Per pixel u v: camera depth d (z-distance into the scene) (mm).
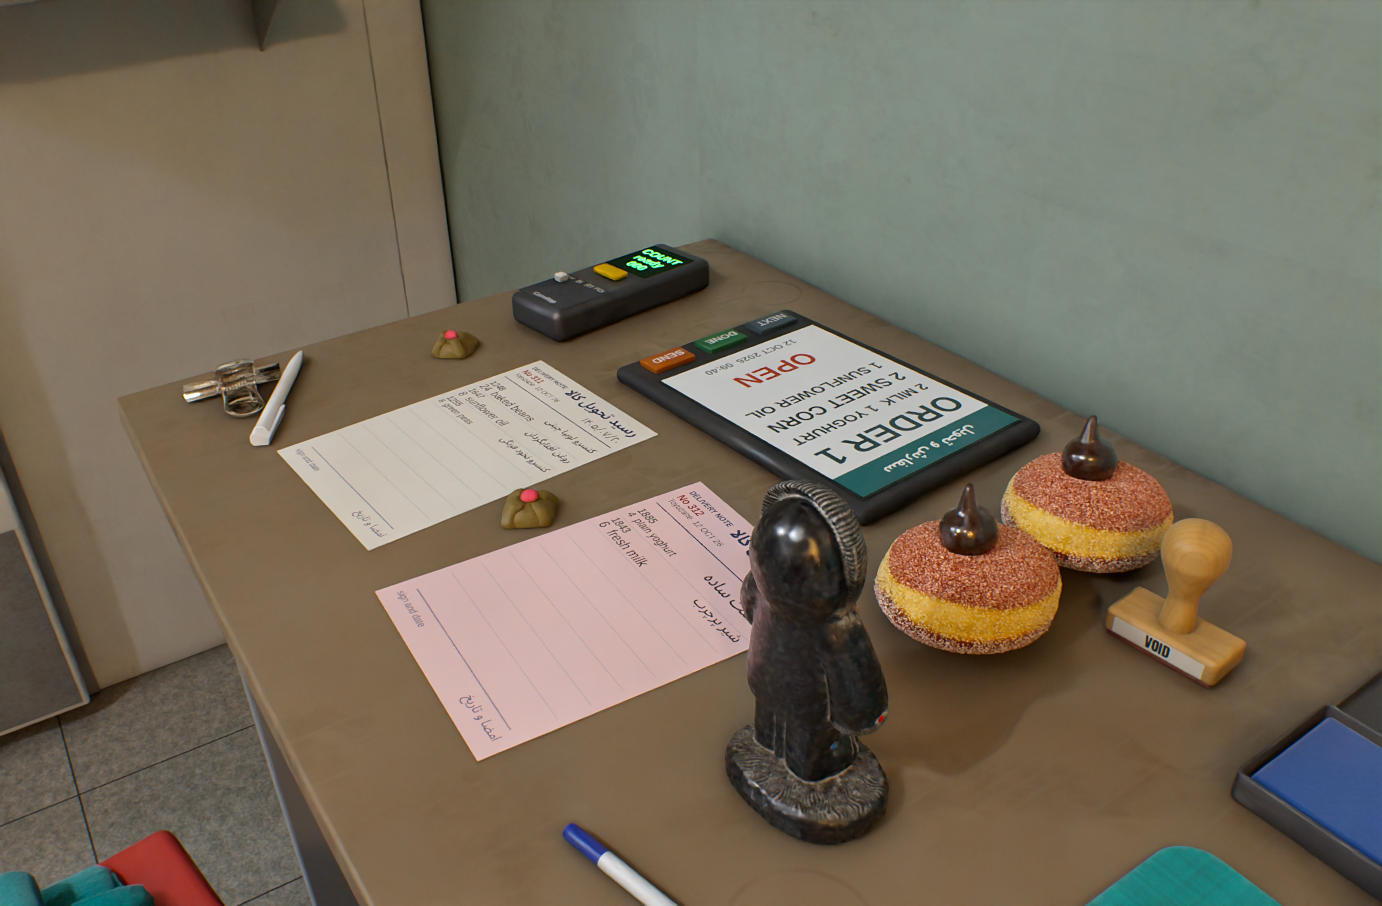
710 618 592
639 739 520
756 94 964
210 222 1470
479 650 576
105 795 1485
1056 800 478
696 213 1101
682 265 948
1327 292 596
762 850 462
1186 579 520
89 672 1641
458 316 940
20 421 1441
